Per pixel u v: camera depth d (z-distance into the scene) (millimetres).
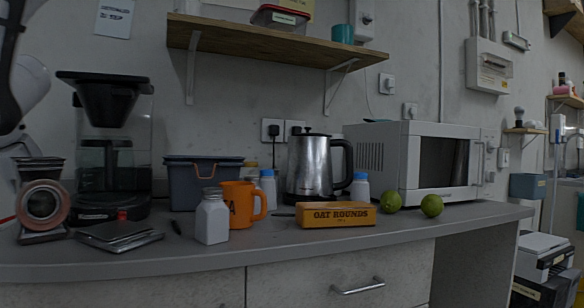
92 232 465
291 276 545
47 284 385
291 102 1080
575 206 1663
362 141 987
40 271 360
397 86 1280
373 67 1223
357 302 611
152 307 448
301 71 1090
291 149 880
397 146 837
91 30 811
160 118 904
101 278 394
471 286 1041
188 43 862
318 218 609
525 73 1731
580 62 2194
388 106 1230
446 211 813
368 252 616
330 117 1149
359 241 571
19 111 411
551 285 1213
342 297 595
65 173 802
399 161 833
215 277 488
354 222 630
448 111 1421
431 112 1372
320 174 831
